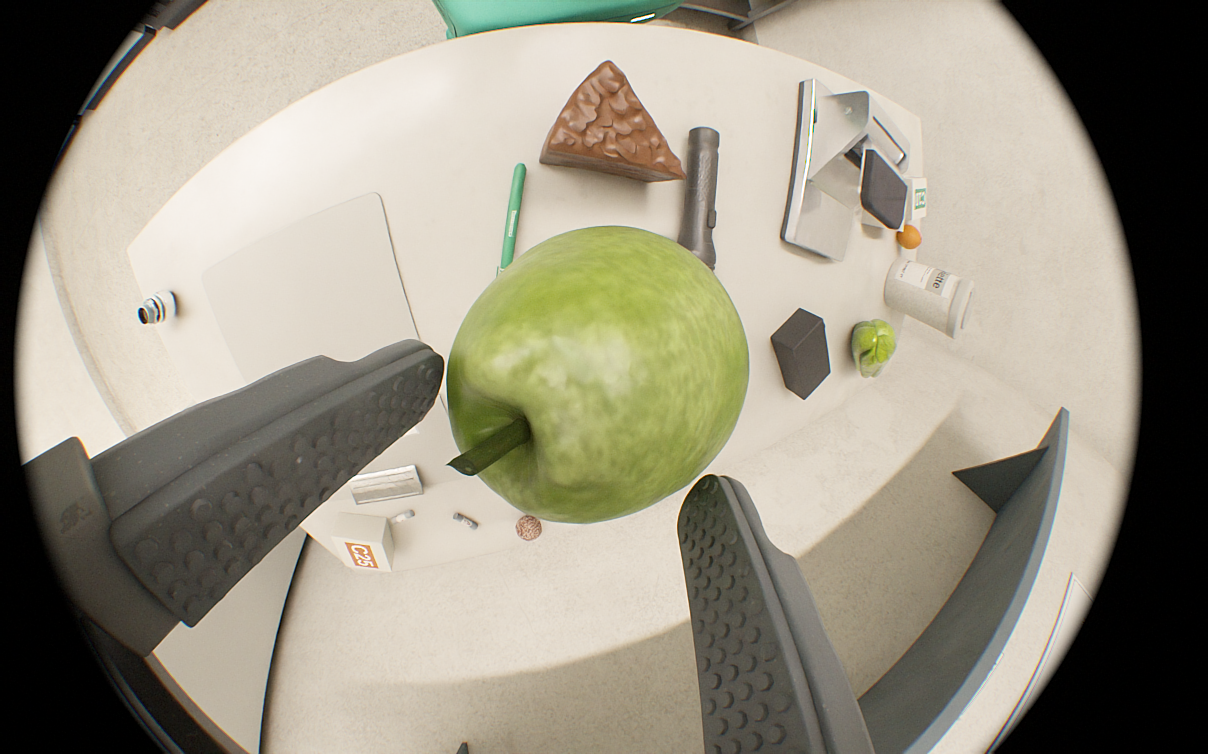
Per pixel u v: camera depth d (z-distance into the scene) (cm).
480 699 24.9
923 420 42.4
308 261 20.2
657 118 22.4
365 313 24.0
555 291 5.2
